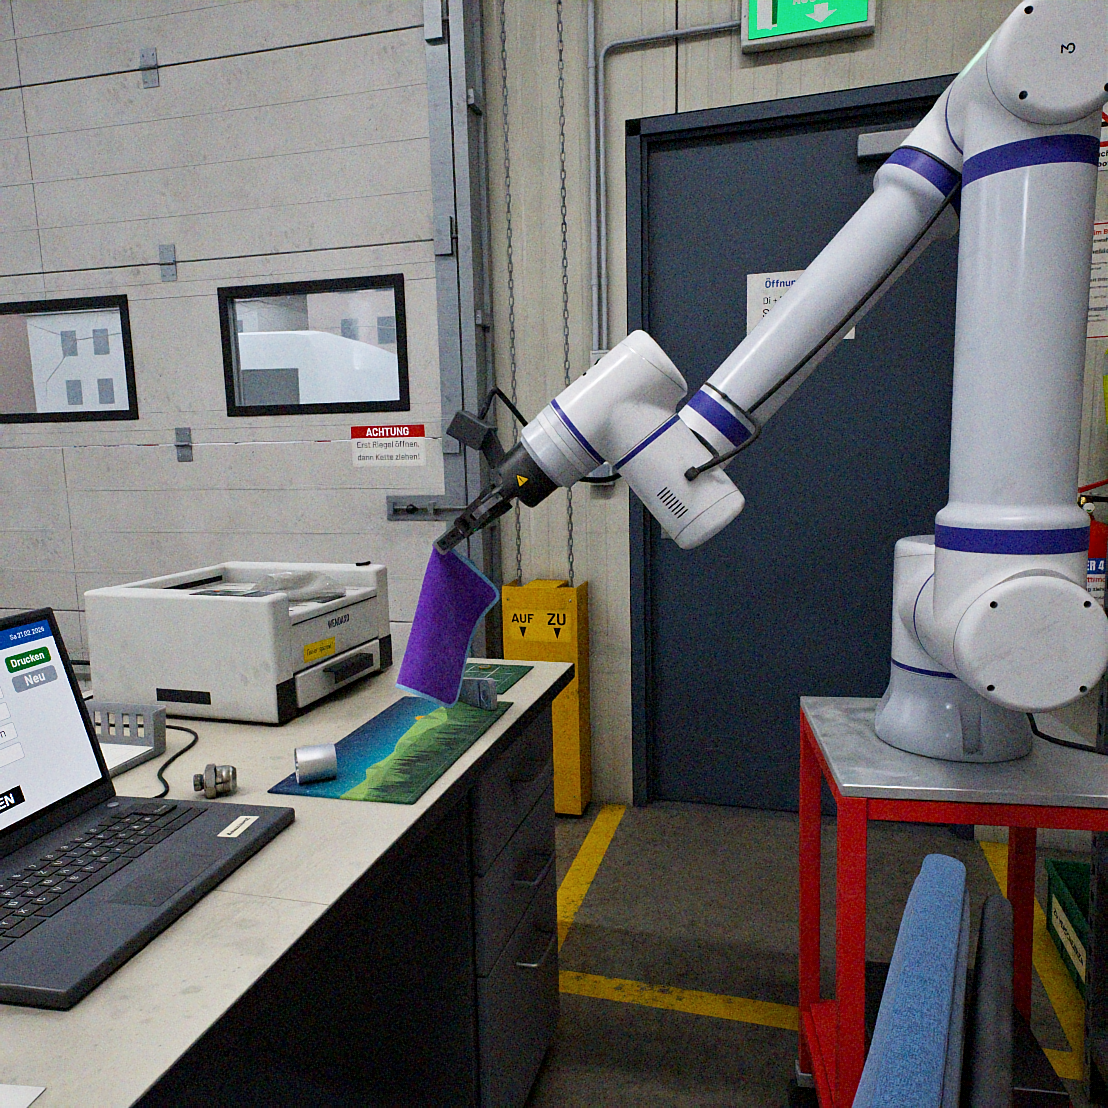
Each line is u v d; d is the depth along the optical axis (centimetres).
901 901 223.7
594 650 280.6
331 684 144.5
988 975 49.5
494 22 263.0
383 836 94.6
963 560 100.7
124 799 102.5
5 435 323.4
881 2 234.8
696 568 273.0
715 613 273.2
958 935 51.1
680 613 276.3
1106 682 147.8
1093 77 89.8
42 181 304.1
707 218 258.3
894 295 247.4
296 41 272.3
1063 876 208.8
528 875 151.3
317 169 276.0
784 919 216.2
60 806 96.4
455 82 256.4
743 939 208.0
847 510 258.4
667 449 102.4
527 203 267.4
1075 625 96.1
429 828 101.8
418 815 99.7
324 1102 140.3
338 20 267.7
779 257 254.3
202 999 67.8
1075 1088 161.0
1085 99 90.1
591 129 256.6
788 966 197.3
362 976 135.2
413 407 277.8
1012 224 94.5
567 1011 183.5
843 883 110.9
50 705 98.6
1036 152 92.7
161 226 294.0
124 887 81.9
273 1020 141.0
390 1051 135.6
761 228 254.6
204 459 301.7
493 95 265.9
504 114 257.6
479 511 104.7
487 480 277.1
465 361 266.9
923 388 248.5
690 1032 176.4
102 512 316.3
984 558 98.8
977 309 98.1
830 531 260.5
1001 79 91.1
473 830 129.0
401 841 94.7
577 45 257.3
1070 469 97.5
